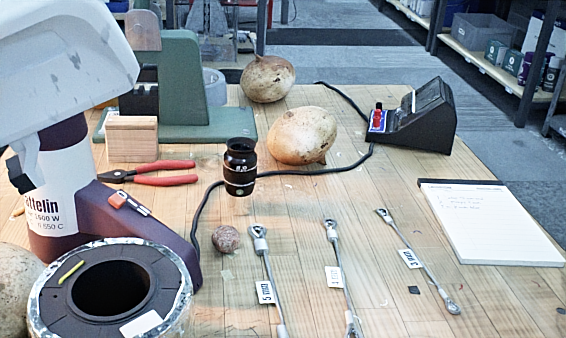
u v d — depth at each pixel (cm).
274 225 65.8
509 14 421.0
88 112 94.4
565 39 302.2
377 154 83.0
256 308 53.3
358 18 498.8
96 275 44.9
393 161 81.1
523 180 240.7
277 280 57.0
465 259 59.8
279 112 96.4
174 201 70.0
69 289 41.7
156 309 40.4
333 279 56.8
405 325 51.8
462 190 72.4
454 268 59.4
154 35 79.8
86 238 58.3
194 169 77.5
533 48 331.1
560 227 209.1
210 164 78.9
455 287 56.7
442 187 73.0
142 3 79.3
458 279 57.8
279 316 51.6
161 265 44.9
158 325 39.0
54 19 22.9
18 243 61.5
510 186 235.8
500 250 61.0
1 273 45.2
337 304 54.1
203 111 86.4
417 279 57.7
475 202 69.8
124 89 27.5
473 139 276.7
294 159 74.5
